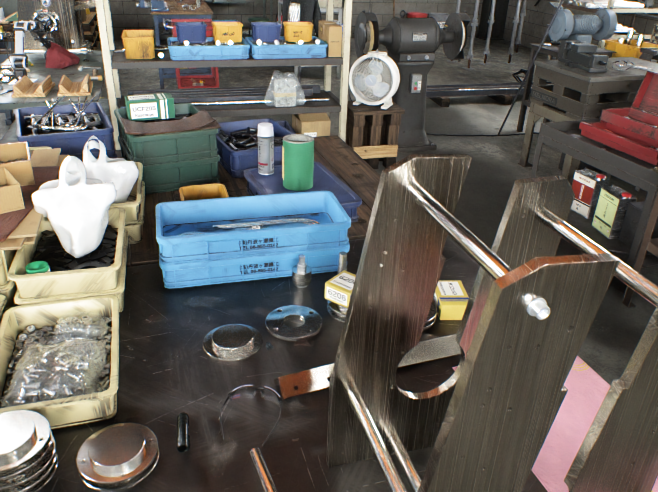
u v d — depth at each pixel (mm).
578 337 754
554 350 753
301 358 1612
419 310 1153
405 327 1163
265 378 1536
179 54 3955
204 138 2563
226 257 1888
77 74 4572
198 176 2626
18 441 1177
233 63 4054
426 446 1342
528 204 1108
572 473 907
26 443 1180
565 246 3619
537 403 792
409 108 5014
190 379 1524
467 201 4190
